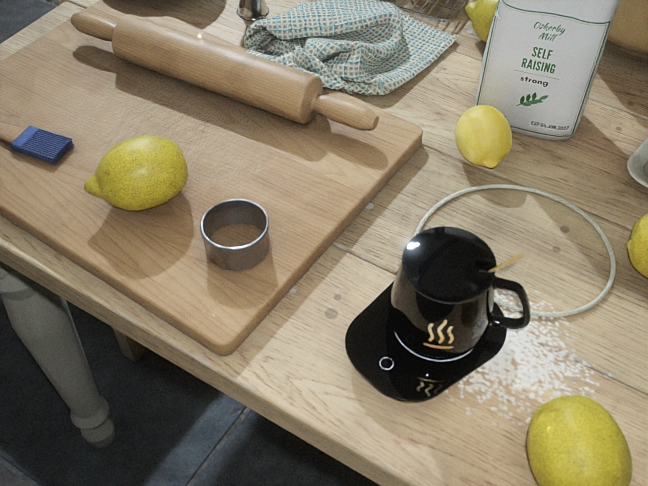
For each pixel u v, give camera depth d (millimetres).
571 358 683
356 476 1410
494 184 820
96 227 756
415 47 979
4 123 857
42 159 816
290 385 666
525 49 791
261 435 1463
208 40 872
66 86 901
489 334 674
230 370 676
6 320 1635
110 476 1409
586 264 754
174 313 689
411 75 935
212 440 1456
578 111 833
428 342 631
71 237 748
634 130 884
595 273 747
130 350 1533
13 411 1495
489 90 846
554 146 866
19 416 1488
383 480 636
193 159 820
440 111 906
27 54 941
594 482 547
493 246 769
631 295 730
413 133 847
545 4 750
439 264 604
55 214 767
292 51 896
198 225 758
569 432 562
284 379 670
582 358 684
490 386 665
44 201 779
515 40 787
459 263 605
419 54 968
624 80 945
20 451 1441
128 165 718
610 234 780
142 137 739
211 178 801
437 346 632
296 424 658
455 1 1059
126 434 1464
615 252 765
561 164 847
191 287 708
